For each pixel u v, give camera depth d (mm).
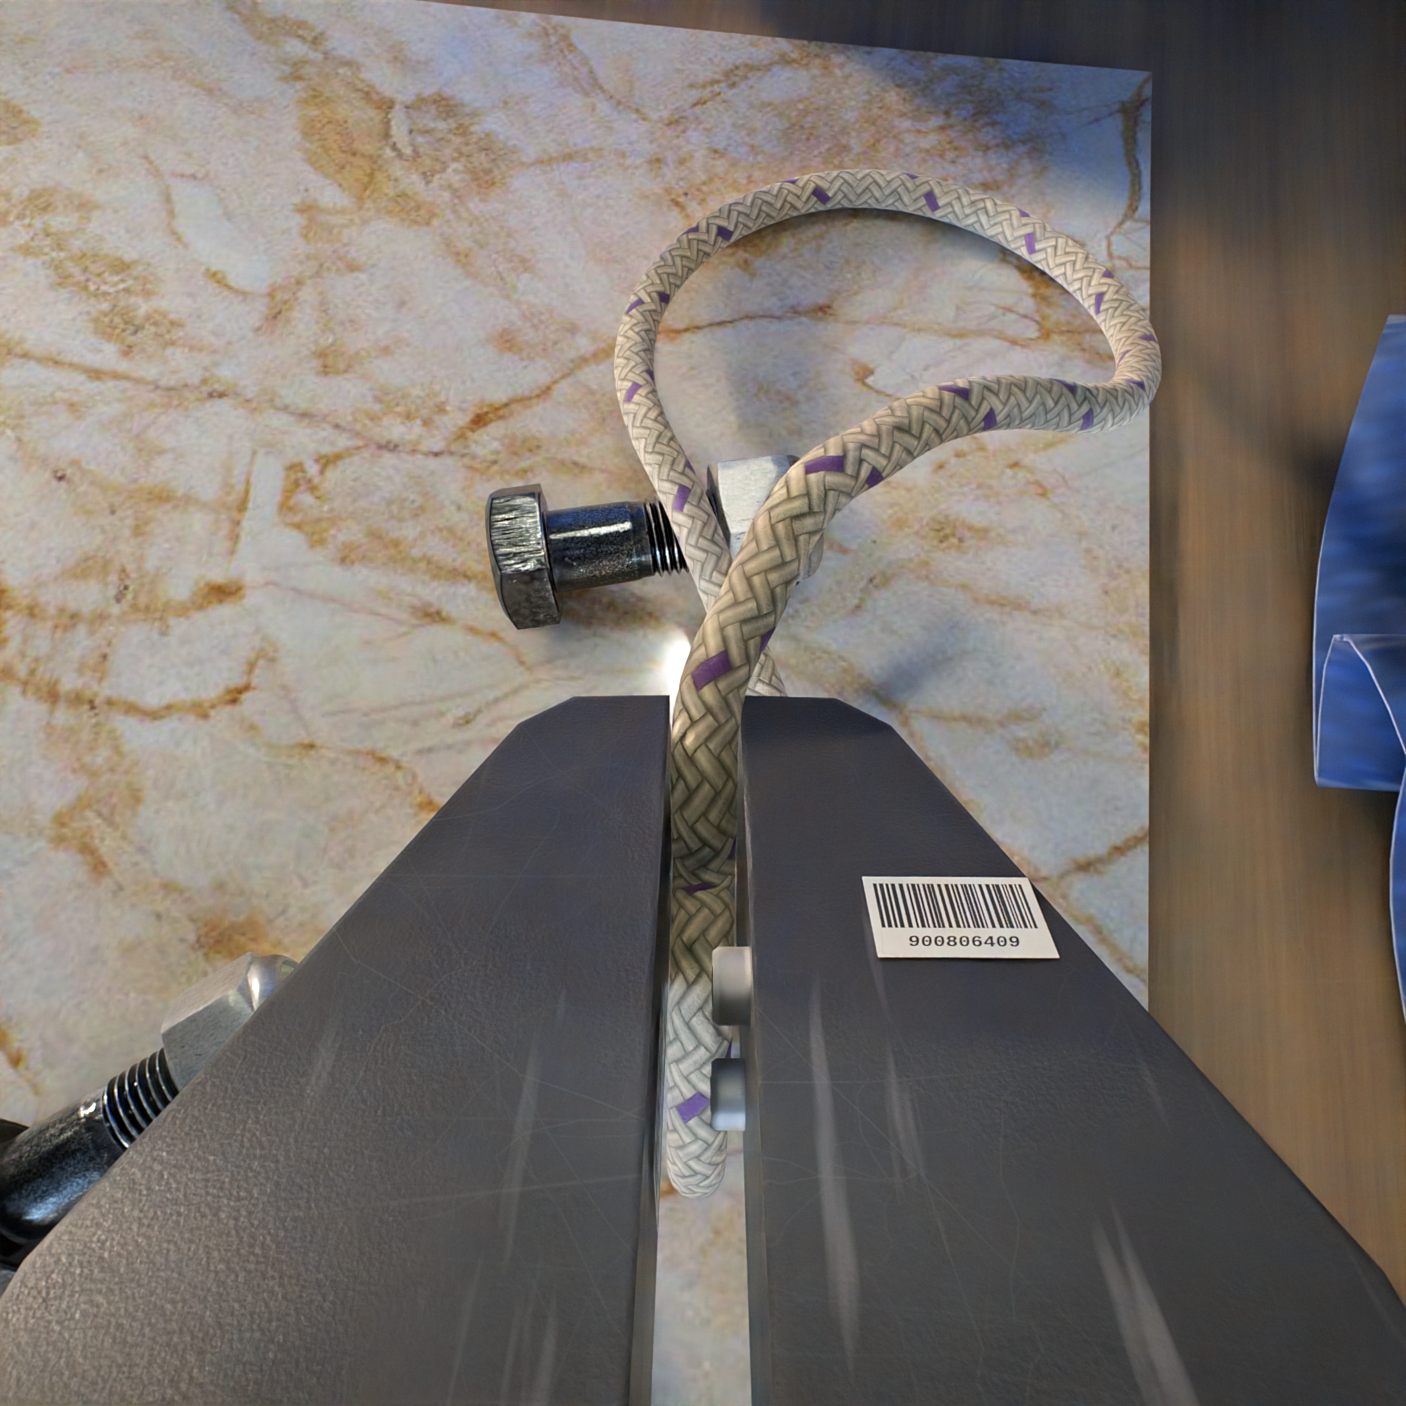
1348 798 166
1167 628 175
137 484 181
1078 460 182
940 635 172
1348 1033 155
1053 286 193
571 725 97
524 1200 57
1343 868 162
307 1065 65
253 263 195
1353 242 199
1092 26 216
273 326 191
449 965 72
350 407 186
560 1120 61
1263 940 159
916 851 82
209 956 156
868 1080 64
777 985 70
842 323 191
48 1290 53
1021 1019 68
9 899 159
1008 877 80
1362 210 201
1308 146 206
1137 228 197
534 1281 53
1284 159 205
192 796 164
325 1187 57
